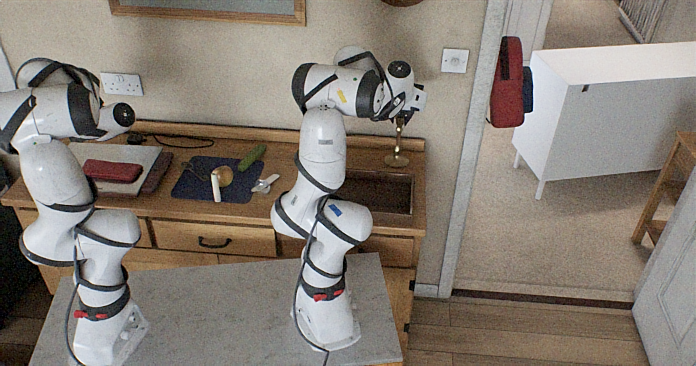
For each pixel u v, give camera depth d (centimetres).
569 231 304.0
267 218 179.2
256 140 214.3
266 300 161.9
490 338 246.7
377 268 173.3
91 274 135.7
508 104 217.3
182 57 199.0
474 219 309.3
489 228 303.8
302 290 153.0
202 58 198.6
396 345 151.1
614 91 283.9
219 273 169.6
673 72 290.5
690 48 315.5
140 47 197.8
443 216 235.1
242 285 166.1
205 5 185.4
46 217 119.3
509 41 211.9
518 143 334.3
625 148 309.9
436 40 188.0
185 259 194.6
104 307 140.9
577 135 297.1
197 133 214.2
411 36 187.8
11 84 209.6
